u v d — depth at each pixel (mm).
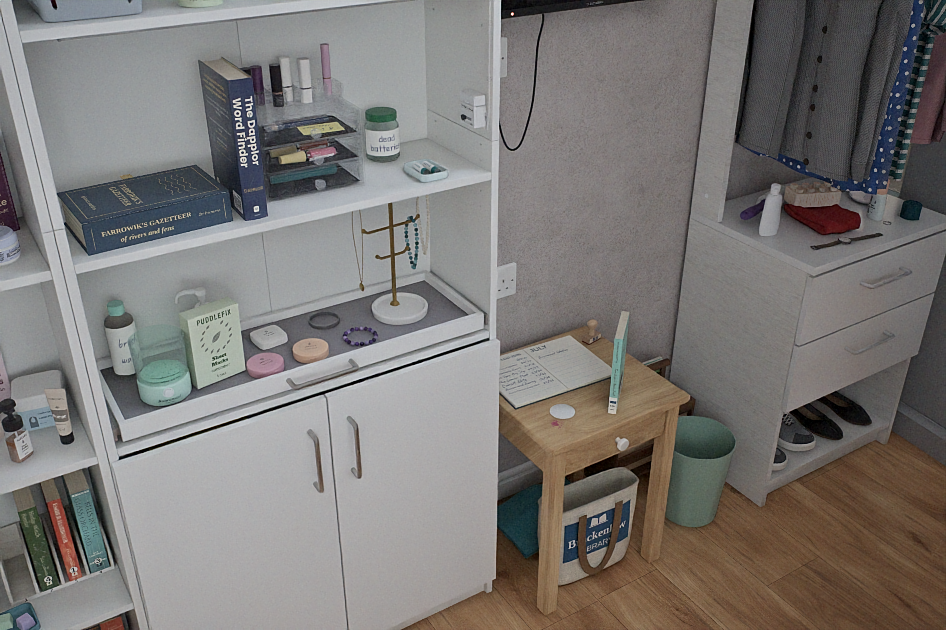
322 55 1678
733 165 2561
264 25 1667
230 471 1706
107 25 1297
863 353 2499
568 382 2189
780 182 2704
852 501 2609
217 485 1703
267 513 1795
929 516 2553
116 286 1722
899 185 4762
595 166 2286
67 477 1740
